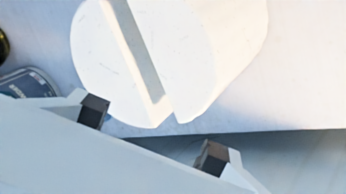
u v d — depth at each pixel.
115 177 0.098
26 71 0.584
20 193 0.083
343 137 0.491
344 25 0.366
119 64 0.352
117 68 0.355
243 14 0.343
